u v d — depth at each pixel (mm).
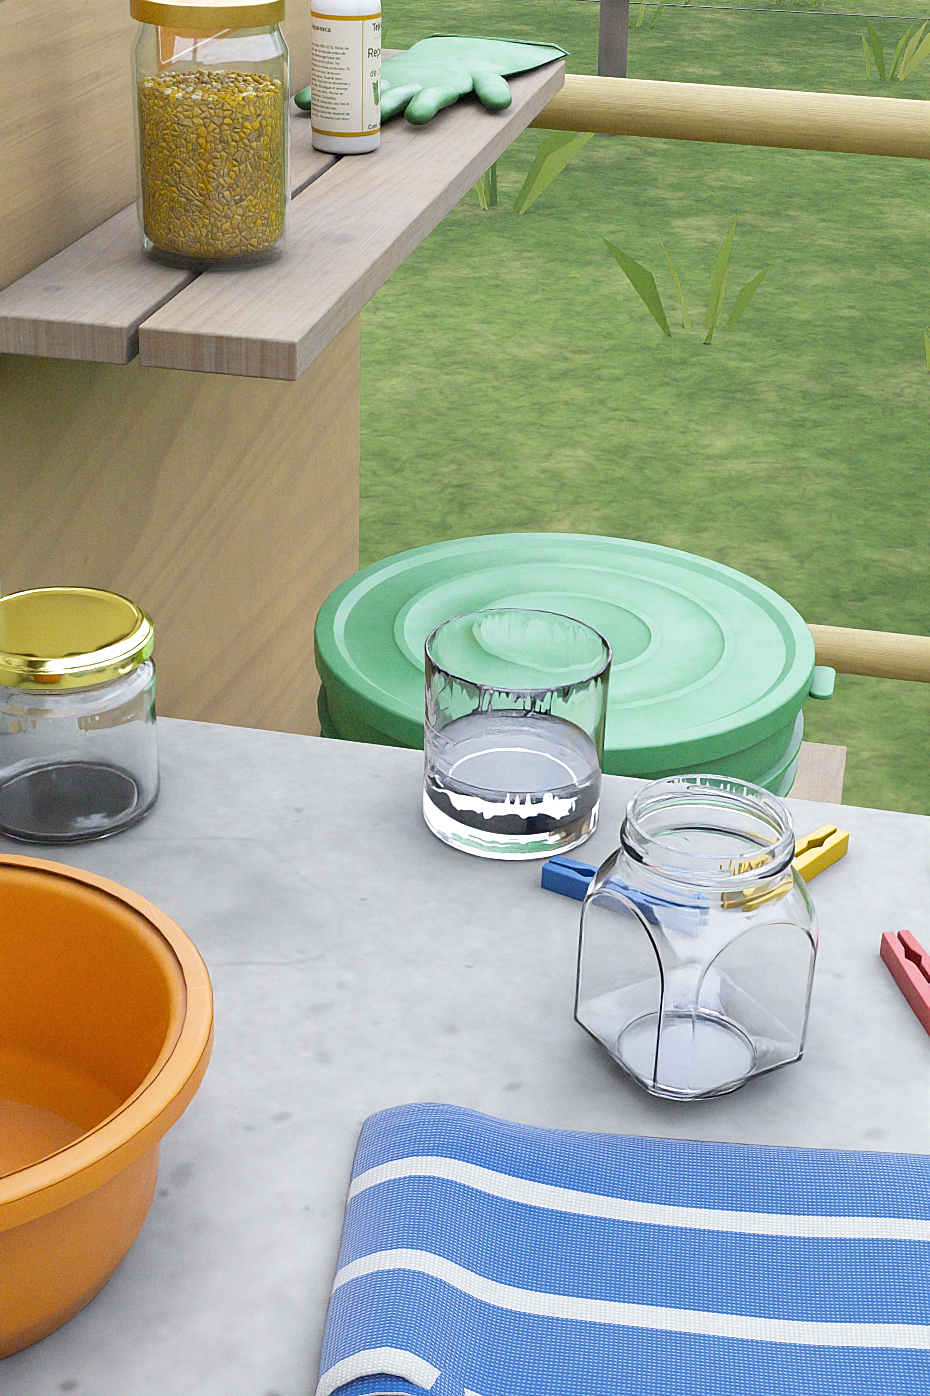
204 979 676
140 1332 659
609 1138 741
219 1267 685
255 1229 702
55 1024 744
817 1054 798
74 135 1164
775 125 1810
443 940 860
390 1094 769
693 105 1820
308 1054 789
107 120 1209
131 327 1046
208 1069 779
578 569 1369
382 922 870
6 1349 639
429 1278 656
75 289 1090
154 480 1366
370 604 1314
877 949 863
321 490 1793
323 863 911
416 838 932
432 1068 783
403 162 1369
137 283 1103
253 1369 646
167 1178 724
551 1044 799
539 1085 776
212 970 836
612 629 1292
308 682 1830
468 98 1561
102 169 1211
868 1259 687
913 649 2016
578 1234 696
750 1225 702
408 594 1329
